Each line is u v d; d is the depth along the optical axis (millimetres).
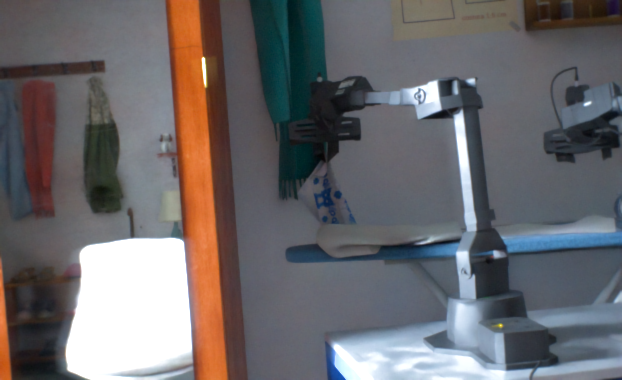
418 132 2080
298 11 2030
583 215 2102
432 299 2098
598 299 1923
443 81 1461
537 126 2090
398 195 2085
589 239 1709
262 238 2078
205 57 1516
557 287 2107
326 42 2064
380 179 2082
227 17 2054
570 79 2088
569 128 1721
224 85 1989
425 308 2098
